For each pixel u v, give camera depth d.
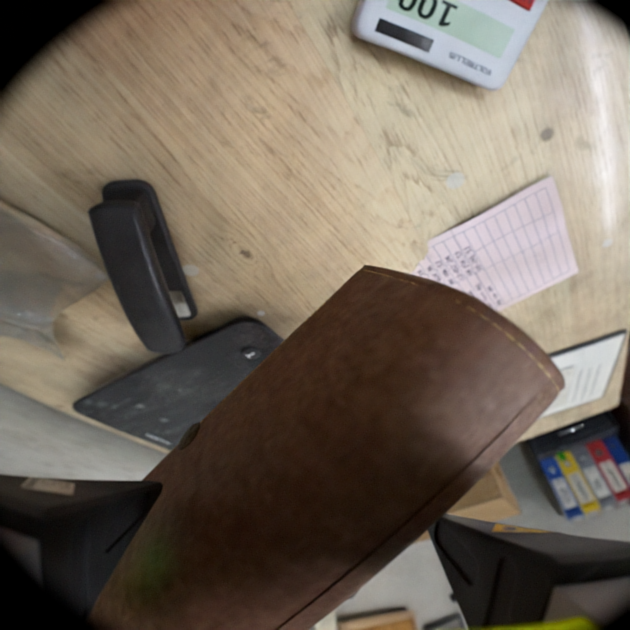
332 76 0.215
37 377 0.385
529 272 0.366
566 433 1.709
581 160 0.279
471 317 0.078
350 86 0.221
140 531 0.097
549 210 0.307
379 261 0.331
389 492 0.073
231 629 0.072
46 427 0.423
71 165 0.229
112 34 0.176
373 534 0.074
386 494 0.073
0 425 0.372
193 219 0.275
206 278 0.319
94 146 0.223
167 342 0.290
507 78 0.227
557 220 0.319
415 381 0.076
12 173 0.223
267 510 0.075
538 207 0.304
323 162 0.257
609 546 0.061
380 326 0.091
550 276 0.374
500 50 0.197
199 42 0.190
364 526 0.073
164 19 0.177
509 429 0.077
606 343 0.488
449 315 0.080
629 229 0.342
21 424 0.396
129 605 0.077
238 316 0.359
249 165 0.251
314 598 0.075
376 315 0.096
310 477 0.075
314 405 0.086
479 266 0.350
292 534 0.073
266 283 0.332
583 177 0.292
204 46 0.192
